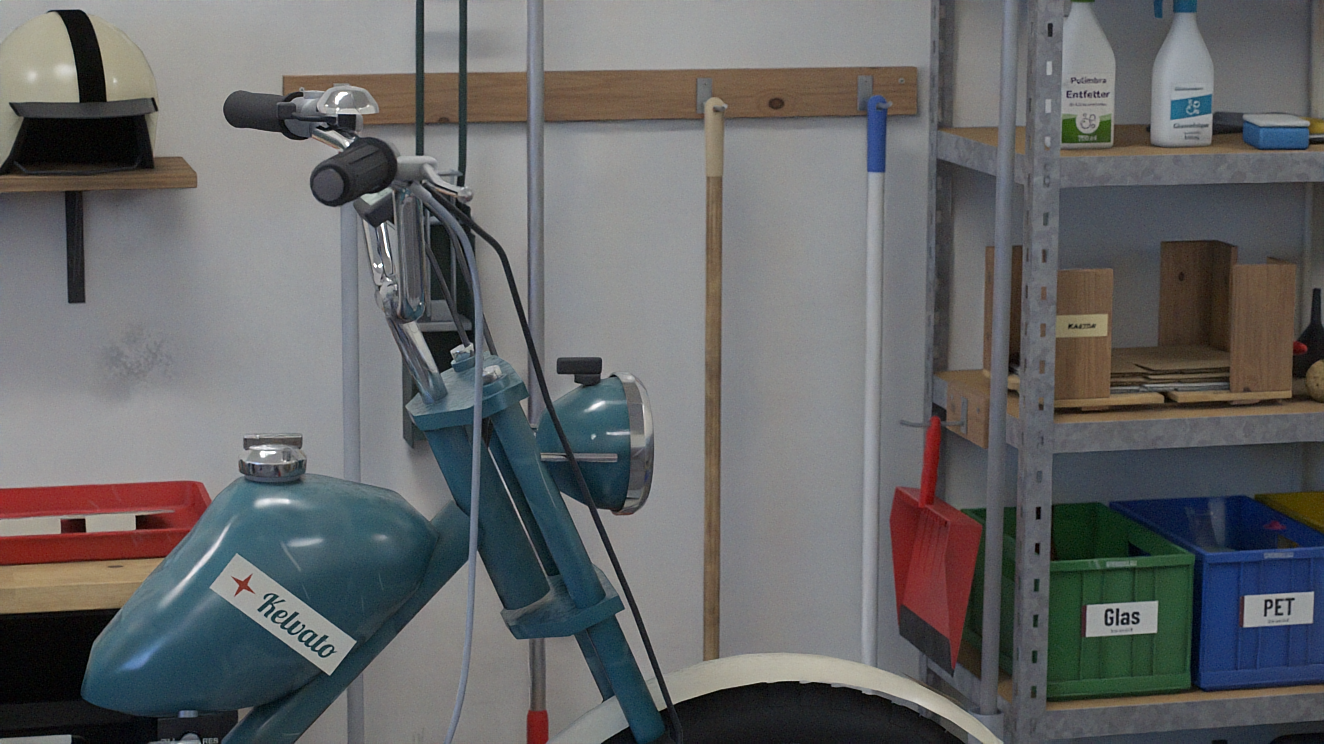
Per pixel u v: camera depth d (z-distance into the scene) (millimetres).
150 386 4345
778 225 4522
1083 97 4216
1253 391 4310
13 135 4021
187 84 4288
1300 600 4357
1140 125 4596
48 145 4227
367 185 2193
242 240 4341
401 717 4510
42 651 4362
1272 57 4660
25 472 4323
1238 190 4683
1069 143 4224
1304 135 4236
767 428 4569
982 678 4232
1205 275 4544
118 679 2445
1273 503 4645
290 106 2619
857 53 4507
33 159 4214
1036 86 4101
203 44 4284
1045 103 4108
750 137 4490
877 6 4502
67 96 3985
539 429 2539
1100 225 4639
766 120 4491
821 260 4546
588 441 2506
